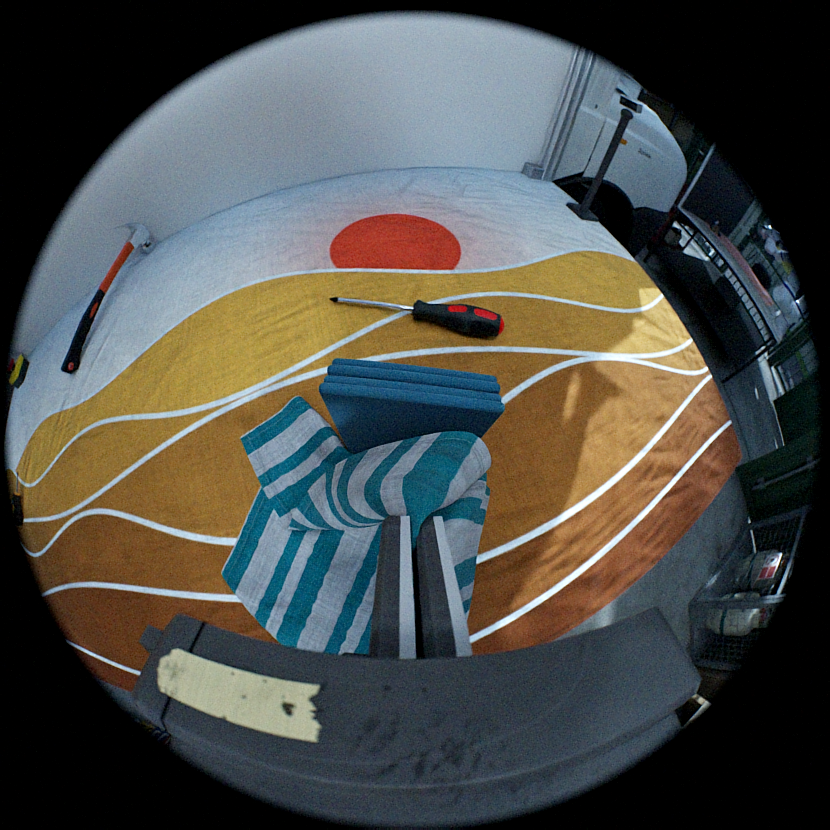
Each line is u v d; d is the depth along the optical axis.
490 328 0.298
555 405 0.299
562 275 0.382
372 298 0.333
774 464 0.786
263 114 0.265
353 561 0.228
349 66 0.221
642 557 0.241
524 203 0.466
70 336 0.300
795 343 1.170
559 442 0.284
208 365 0.289
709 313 1.374
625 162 0.545
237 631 0.195
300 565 0.225
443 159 0.489
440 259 0.368
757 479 0.940
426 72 0.263
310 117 0.312
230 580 0.205
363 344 0.309
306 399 0.282
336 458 0.242
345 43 0.164
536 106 0.346
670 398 0.321
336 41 0.155
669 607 0.863
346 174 0.470
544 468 0.273
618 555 0.243
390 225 0.394
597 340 0.340
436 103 0.342
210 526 0.229
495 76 0.273
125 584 0.185
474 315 0.296
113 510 0.214
